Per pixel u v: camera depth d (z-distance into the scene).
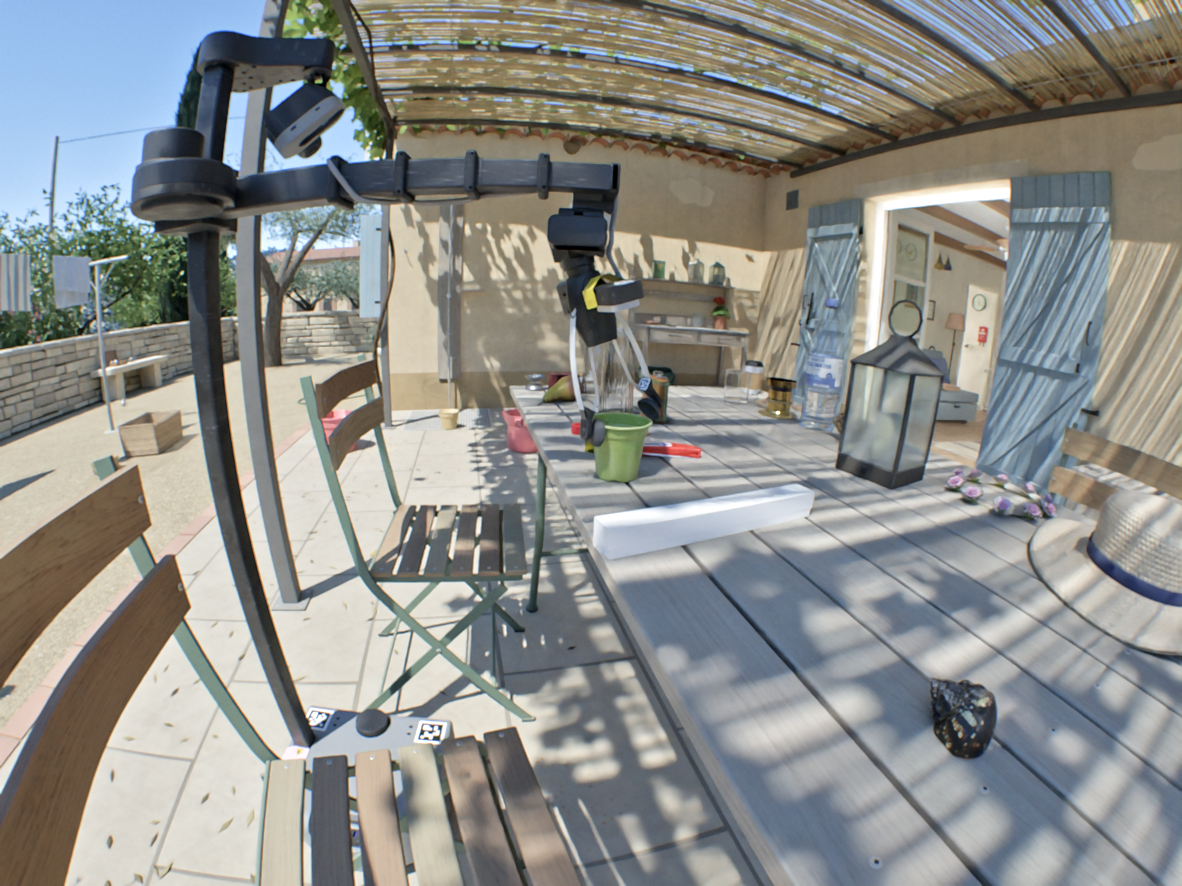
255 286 1.147
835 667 0.322
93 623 1.064
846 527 0.569
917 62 1.796
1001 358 2.343
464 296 4.255
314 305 18.697
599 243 0.546
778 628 0.373
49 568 0.207
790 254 4.446
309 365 7.681
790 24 1.752
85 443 2.872
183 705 0.911
